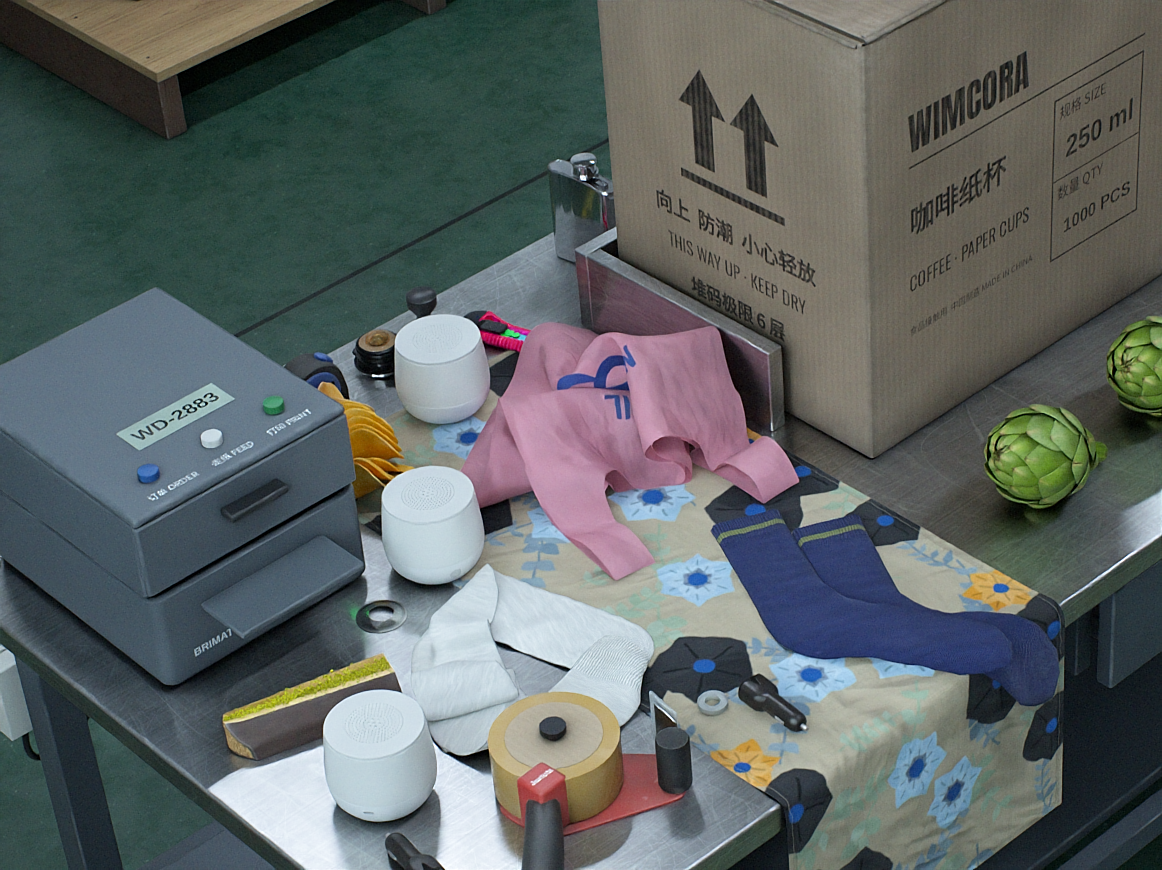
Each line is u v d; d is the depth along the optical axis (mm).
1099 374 2767
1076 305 2808
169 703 2486
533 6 4838
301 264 4254
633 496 2667
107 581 2483
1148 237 2845
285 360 4059
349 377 2856
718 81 2597
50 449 2471
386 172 4445
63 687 2537
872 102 2465
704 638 2500
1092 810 2886
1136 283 2864
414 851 2294
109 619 2520
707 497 2658
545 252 3011
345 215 4354
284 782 2396
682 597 2546
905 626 2468
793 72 2511
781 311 2684
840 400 2678
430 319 2782
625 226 2815
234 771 2411
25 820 3349
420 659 2490
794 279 2647
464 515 2545
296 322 4133
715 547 2598
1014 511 2610
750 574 2551
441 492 2562
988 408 2737
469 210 4339
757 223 2650
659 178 2734
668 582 2564
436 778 2386
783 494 2653
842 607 2495
